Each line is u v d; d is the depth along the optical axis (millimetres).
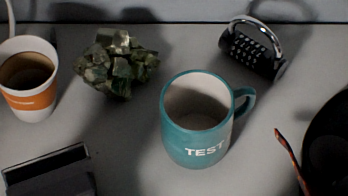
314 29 1192
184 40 1186
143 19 1204
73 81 1158
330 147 1099
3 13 1197
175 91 1071
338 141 1104
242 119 1129
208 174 1093
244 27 1195
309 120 1127
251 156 1104
